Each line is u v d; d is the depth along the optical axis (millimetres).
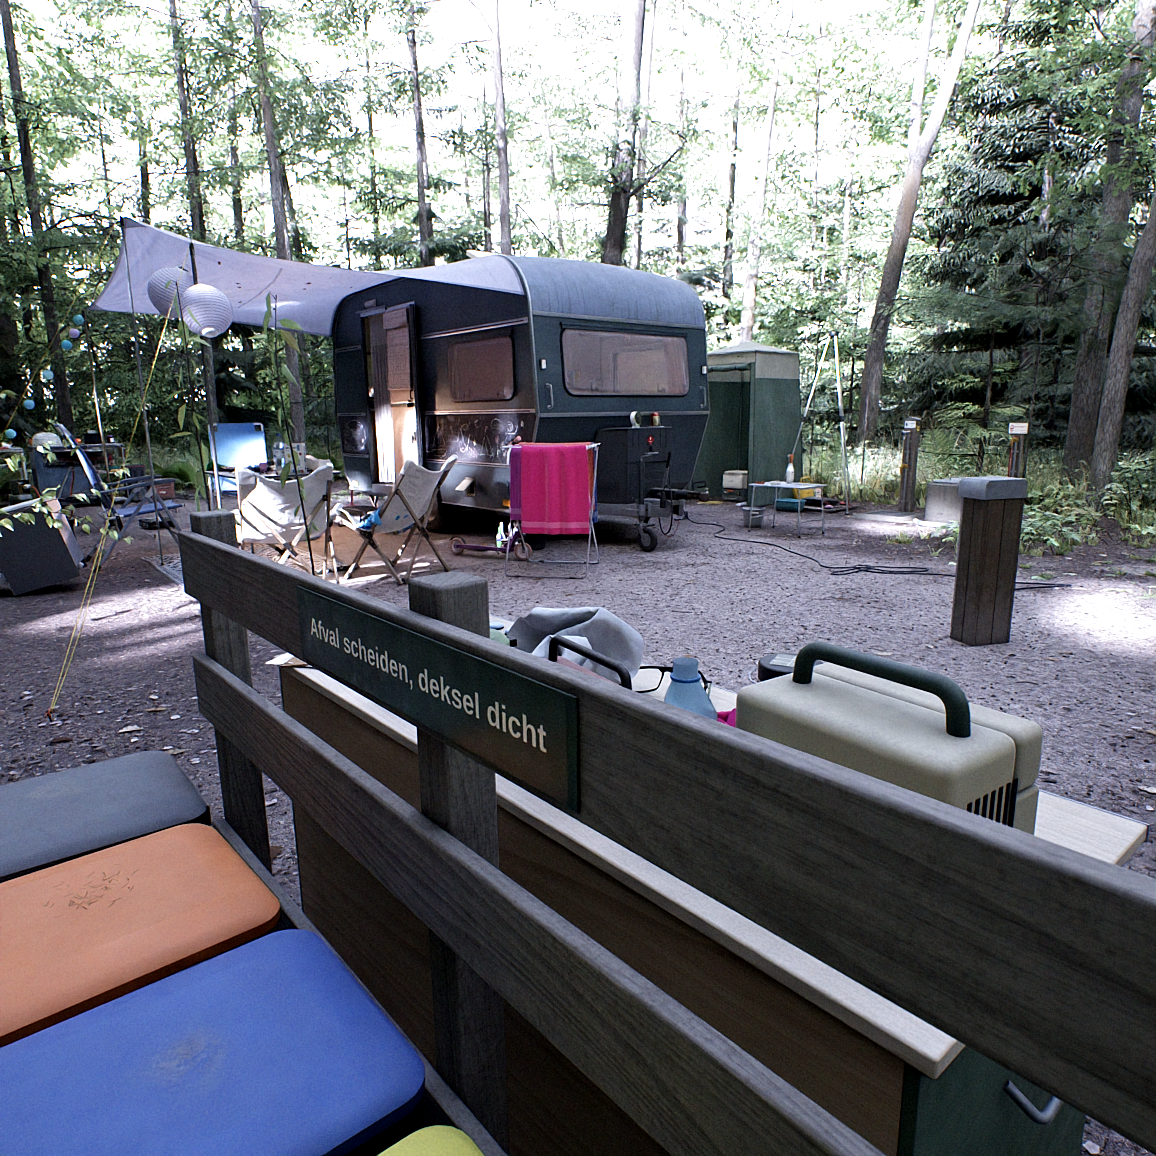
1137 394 12523
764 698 774
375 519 5387
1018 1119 733
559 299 6260
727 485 10164
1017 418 12243
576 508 5521
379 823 869
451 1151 600
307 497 4931
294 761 1057
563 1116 935
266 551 6834
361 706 1219
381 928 1282
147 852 1010
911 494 8602
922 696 765
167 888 932
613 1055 595
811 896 431
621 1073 590
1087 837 820
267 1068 672
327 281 7106
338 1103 643
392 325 7527
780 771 435
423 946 1168
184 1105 637
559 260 6498
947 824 366
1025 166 13399
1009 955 352
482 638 677
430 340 7248
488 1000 861
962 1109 627
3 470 11466
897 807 384
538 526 5604
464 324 6794
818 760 432
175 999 753
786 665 986
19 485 8513
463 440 7069
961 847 362
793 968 633
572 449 5434
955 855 364
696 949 716
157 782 1206
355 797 911
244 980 778
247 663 1405
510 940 687
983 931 359
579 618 1249
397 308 7467
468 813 805
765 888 456
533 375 6142
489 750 661
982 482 3712
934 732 679
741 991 681
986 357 13700
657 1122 565
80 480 10521
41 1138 609
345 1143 627
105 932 853
